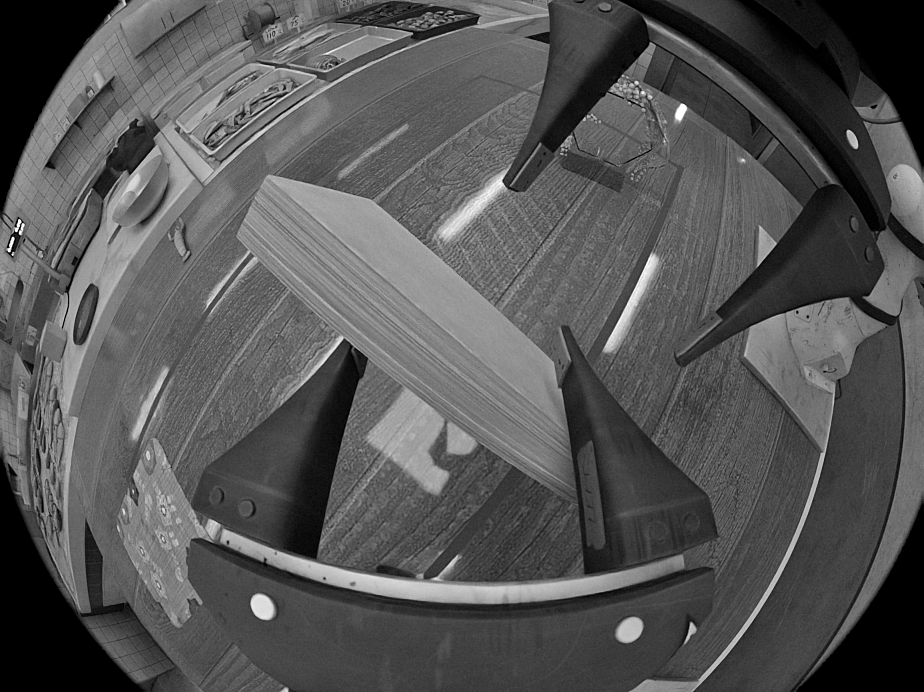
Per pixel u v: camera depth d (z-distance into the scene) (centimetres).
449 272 16.6
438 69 53.4
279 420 6.8
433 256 16.8
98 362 30.6
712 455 27.6
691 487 5.6
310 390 7.7
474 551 25.4
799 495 23.6
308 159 42.8
